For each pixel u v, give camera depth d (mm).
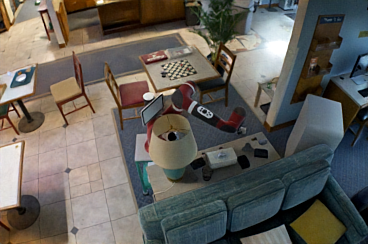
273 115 3122
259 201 1776
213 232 1789
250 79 4107
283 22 5663
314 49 2360
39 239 2367
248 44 4895
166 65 3110
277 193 1811
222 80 3324
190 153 1636
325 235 1808
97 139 3302
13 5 6645
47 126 3485
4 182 2001
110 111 3659
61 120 3560
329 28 2297
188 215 1708
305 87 2870
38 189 2784
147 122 1968
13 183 1998
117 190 2788
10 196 1909
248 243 1847
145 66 3118
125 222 2530
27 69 3143
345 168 2877
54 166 3012
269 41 4991
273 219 2078
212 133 3332
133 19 5528
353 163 2919
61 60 4692
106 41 5112
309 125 2232
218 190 1831
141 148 2304
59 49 5005
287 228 2018
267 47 4821
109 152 3154
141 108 3685
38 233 2412
